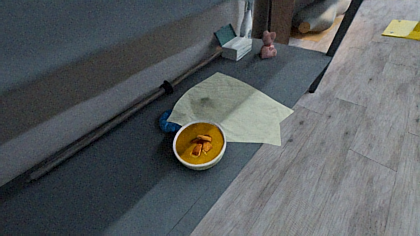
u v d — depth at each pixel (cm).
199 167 36.3
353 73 99.4
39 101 49.0
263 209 54.4
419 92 81.6
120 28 6.9
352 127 72.4
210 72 78.5
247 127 51.1
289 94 59.6
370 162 60.6
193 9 9.0
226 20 91.8
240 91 64.6
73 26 5.8
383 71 97.0
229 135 49.8
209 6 9.7
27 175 49.4
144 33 7.7
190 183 40.8
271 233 49.6
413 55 104.3
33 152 54.0
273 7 97.5
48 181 46.8
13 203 43.4
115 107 67.7
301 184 58.4
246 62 80.7
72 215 39.1
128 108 66.7
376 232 46.6
